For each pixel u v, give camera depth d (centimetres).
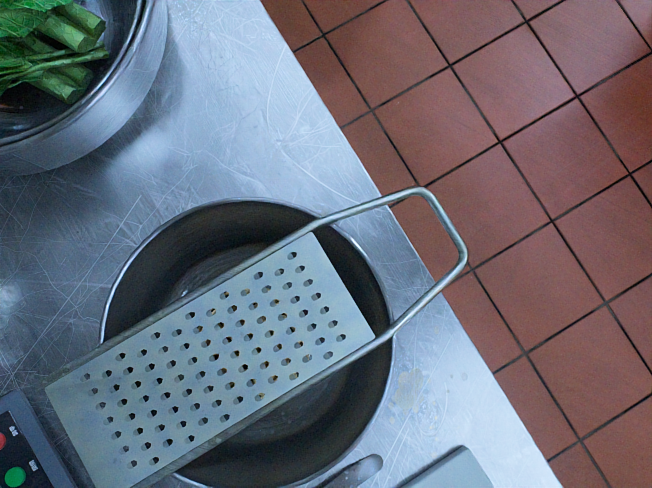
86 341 53.5
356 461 52.4
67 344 53.5
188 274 53.7
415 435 52.7
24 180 55.4
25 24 50.1
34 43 54.5
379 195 55.5
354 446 45.7
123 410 45.3
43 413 52.7
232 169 55.7
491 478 52.3
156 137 56.1
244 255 54.4
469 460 50.7
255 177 55.6
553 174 143.4
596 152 144.2
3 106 55.9
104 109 49.0
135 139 56.0
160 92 56.6
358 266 48.9
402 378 53.3
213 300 46.5
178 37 57.4
